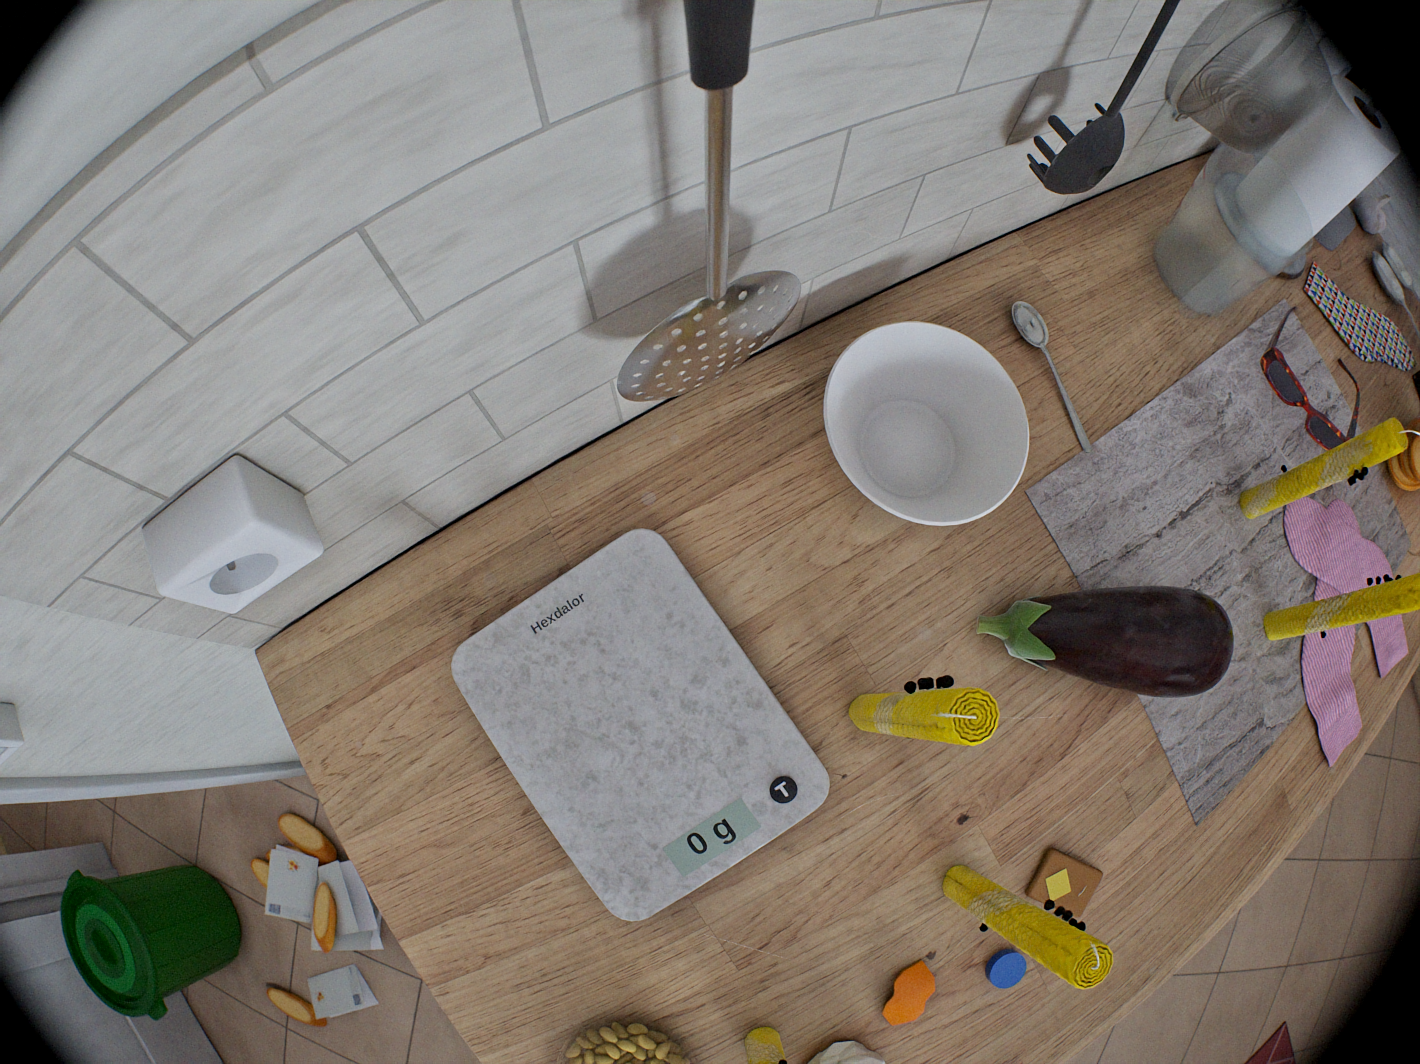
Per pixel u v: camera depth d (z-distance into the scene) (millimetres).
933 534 503
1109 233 562
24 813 1290
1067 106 383
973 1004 429
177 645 430
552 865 459
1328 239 574
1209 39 347
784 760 455
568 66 205
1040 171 368
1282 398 521
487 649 472
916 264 528
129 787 577
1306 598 485
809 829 462
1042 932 298
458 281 283
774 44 238
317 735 477
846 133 321
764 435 520
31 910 908
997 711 283
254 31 134
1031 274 550
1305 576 489
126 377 203
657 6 196
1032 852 453
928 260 533
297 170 182
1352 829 1241
